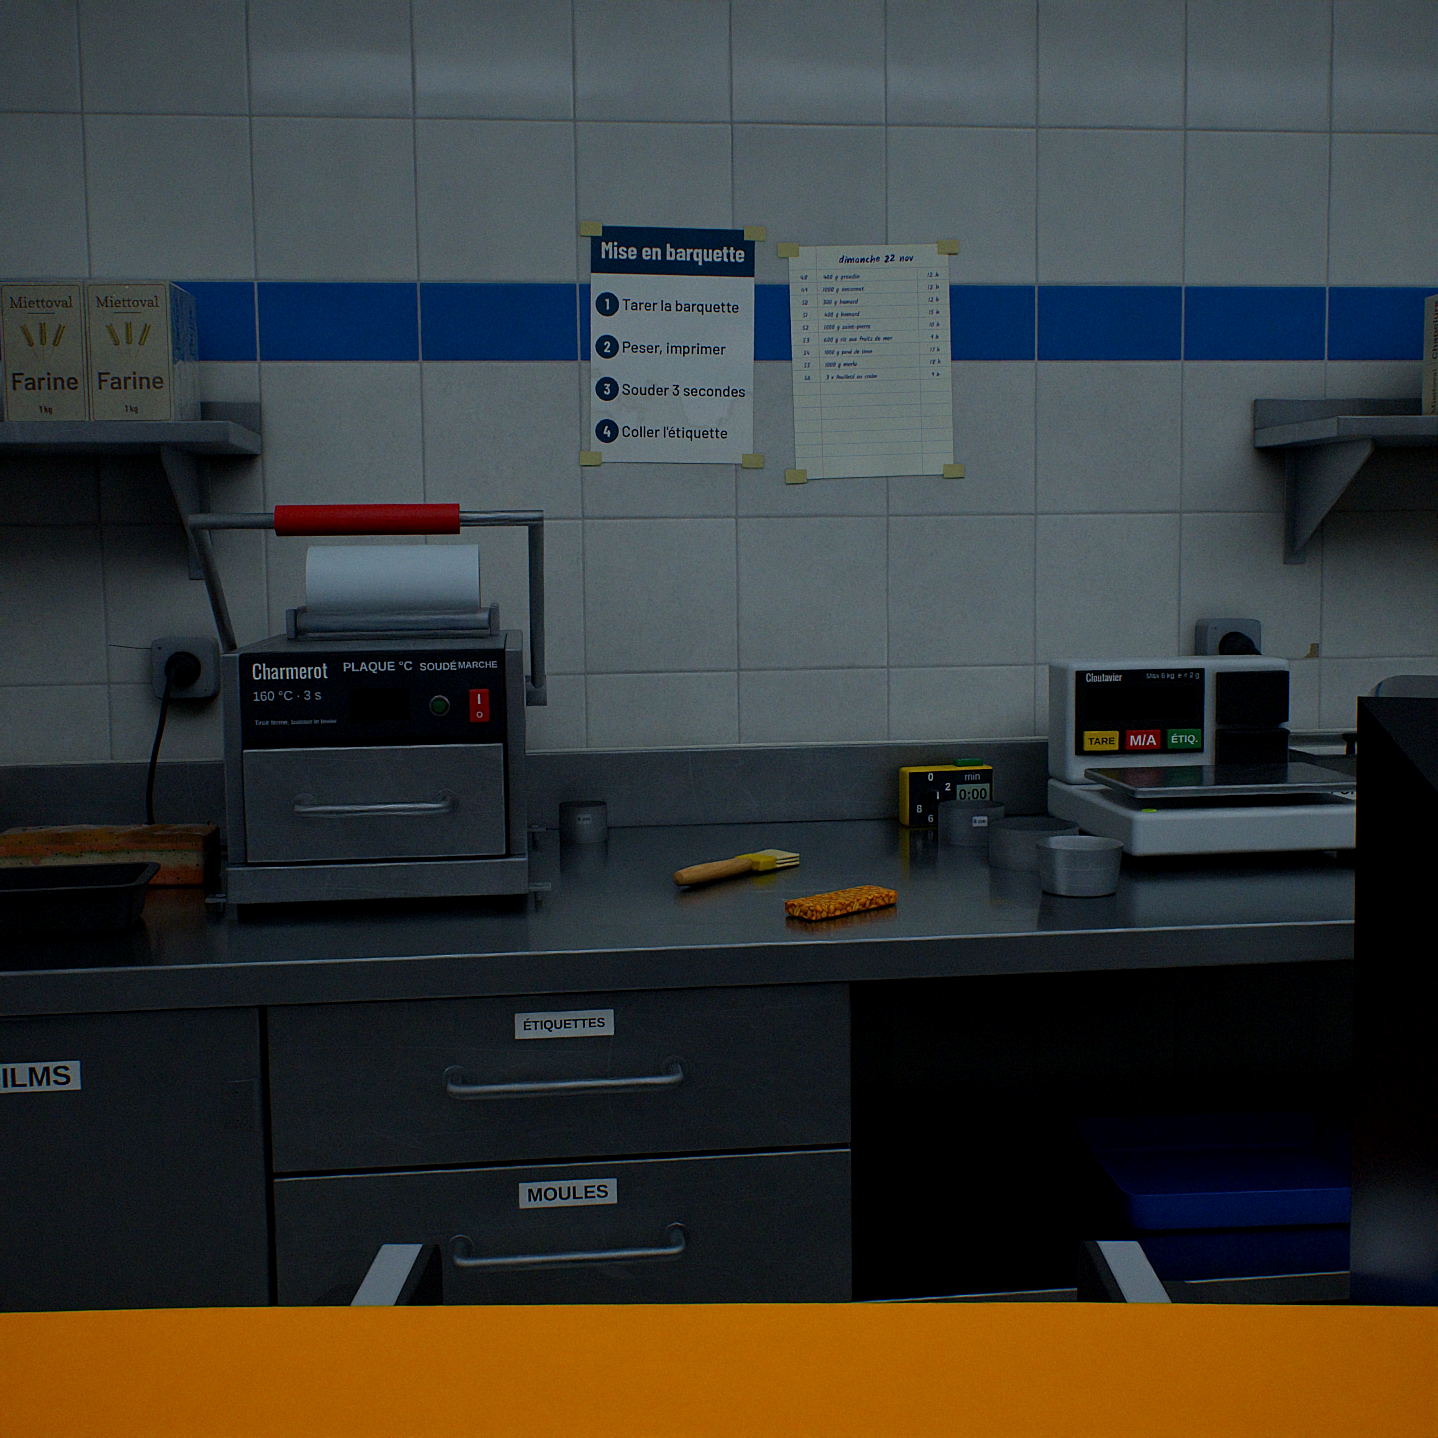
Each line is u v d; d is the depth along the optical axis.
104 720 2.168
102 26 2.093
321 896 1.721
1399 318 2.313
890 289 2.230
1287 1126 2.070
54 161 2.101
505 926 1.654
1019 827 1.993
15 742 2.158
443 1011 1.562
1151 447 2.290
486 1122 1.576
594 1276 1.601
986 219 2.237
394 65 2.136
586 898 1.782
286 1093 1.553
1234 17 2.251
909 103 2.213
